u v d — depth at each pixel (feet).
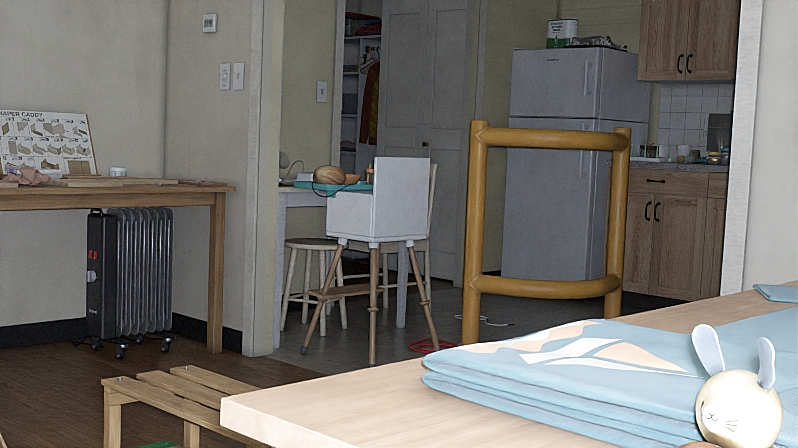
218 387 7.528
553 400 2.352
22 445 9.417
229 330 13.992
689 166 18.093
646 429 2.200
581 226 19.521
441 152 21.834
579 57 19.407
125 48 14.367
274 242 13.721
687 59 18.962
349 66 25.250
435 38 21.827
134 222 13.299
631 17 21.154
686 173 18.228
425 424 2.372
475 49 20.469
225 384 7.560
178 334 14.913
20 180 11.847
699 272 18.117
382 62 22.991
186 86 14.546
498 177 21.385
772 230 8.425
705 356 1.904
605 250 19.517
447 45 21.596
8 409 10.581
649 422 2.178
